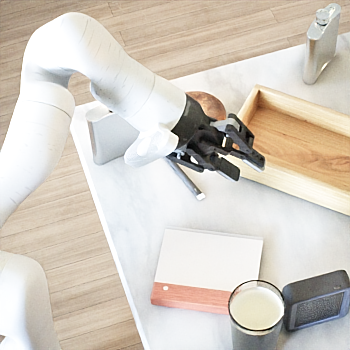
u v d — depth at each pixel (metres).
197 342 1.335
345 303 1.315
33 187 1.099
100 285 2.223
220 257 1.404
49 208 2.361
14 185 1.079
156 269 1.409
